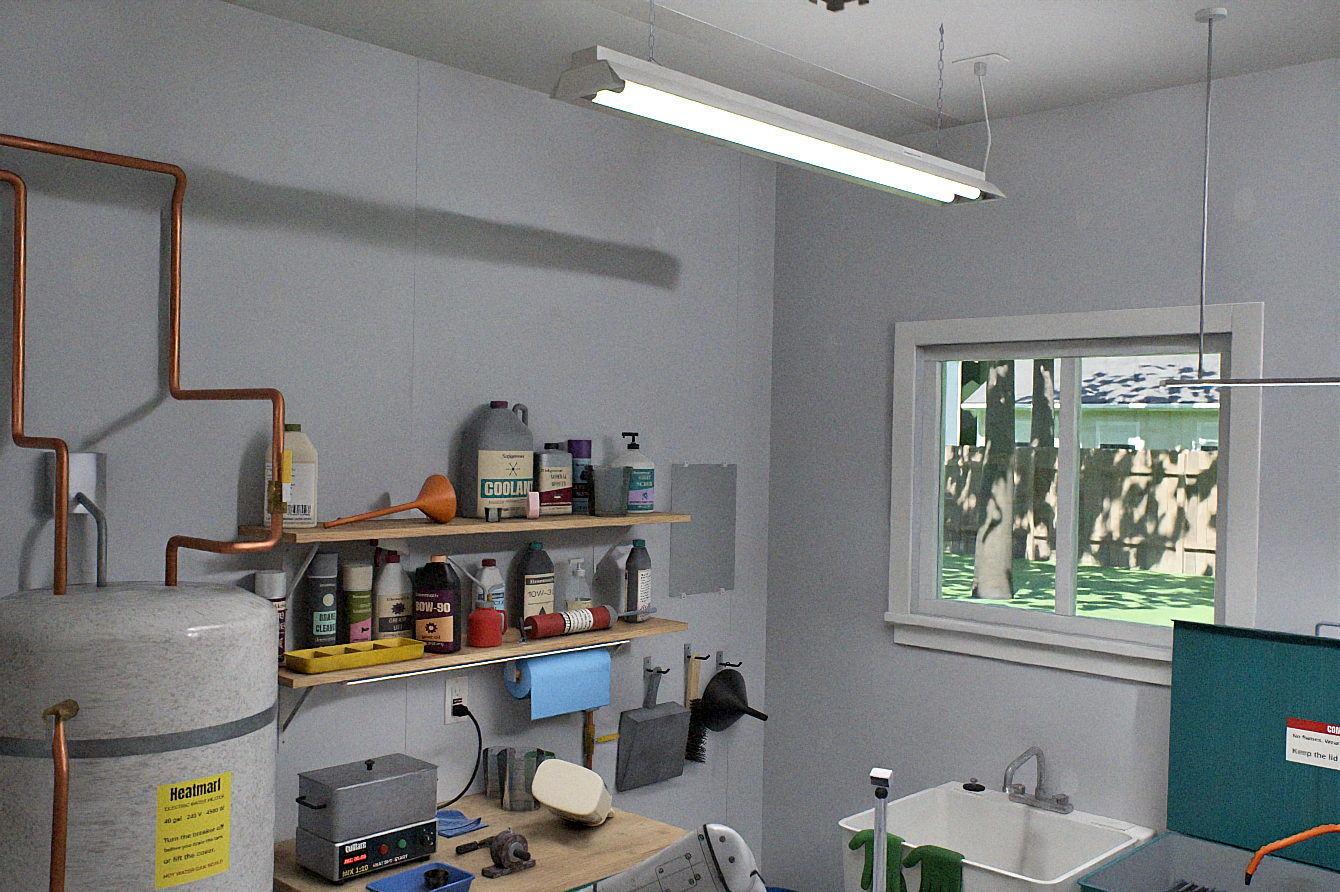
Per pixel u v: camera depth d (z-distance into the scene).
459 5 2.662
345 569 2.854
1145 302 3.207
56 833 1.917
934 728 3.627
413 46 2.954
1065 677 3.349
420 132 3.045
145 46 2.558
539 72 3.143
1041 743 3.396
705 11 2.665
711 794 3.887
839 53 2.936
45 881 2.001
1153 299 3.193
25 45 2.393
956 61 2.976
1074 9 2.611
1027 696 3.425
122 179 2.529
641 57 2.999
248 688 2.177
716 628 3.887
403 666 2.747
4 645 2.015
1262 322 3.000
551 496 3.236
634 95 1.985
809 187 3.957
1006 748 3.468
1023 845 3.314
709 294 3.829
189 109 2.627
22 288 2.359
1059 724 3.360
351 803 2.556
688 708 3.764
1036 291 3.416
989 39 2.814
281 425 2.280
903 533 3.688
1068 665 3.331
